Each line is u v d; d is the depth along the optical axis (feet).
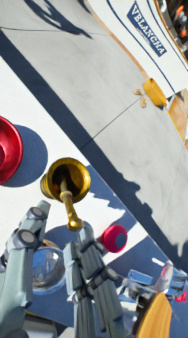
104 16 8.599
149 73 10.656
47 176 0.737
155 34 7.874
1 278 0.196
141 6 7.162
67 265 0.418
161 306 0.643
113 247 1.103
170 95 10.965
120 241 1.149
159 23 7.263
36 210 0.343
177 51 7.928
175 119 8.597
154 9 6.955
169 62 8.939
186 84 9.392
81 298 0.291
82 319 0.229
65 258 0.448
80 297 0.294
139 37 8.661
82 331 0.206
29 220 0.309
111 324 0.179
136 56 10.115
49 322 1.554
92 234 0.462
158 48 8.556
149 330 0.542
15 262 0.181
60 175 0.980
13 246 0.214
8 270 0.164
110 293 0.243
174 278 1.105
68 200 0.683
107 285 0.266
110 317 0.191
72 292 0.313
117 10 7.913
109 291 0.248
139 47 9.343
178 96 11.503
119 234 1.158
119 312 0.191
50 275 0.781
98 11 8.526
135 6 7.288
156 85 6.747
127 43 9.580
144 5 7.068
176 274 1.103
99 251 0.392
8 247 0.219
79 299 0.292
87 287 0.317
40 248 0.647
